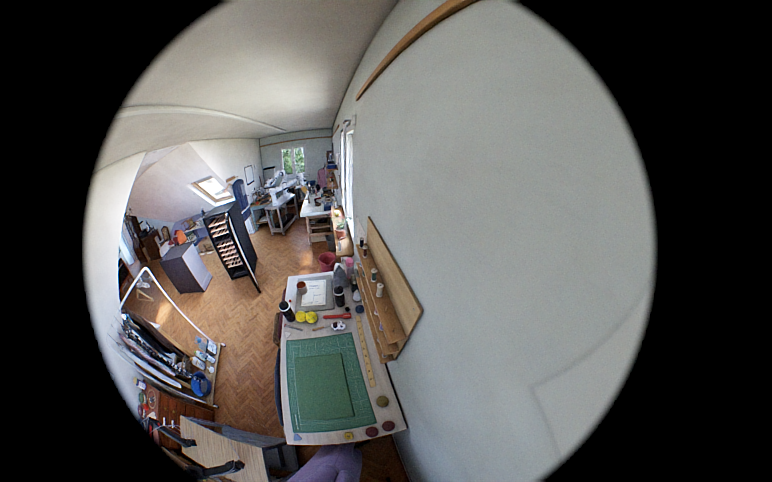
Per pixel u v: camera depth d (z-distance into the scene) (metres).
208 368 0.933
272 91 0.795
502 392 0.126
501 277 0.165
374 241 0.736
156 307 1.221
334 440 0.419
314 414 0.528
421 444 0.343
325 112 1.971
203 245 2.810
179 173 1.332
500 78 0.078
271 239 3.472
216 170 1.894
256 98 0.823
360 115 0.737
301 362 0.773
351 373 0.755
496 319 0.170
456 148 0.205
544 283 0.103
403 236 0.459
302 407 0.549
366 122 0.648
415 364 0.438
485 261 0.192
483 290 0.198
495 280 0.176
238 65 0.273
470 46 0.076
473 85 0.121
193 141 1.086
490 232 0.179
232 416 0.674
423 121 0.263
